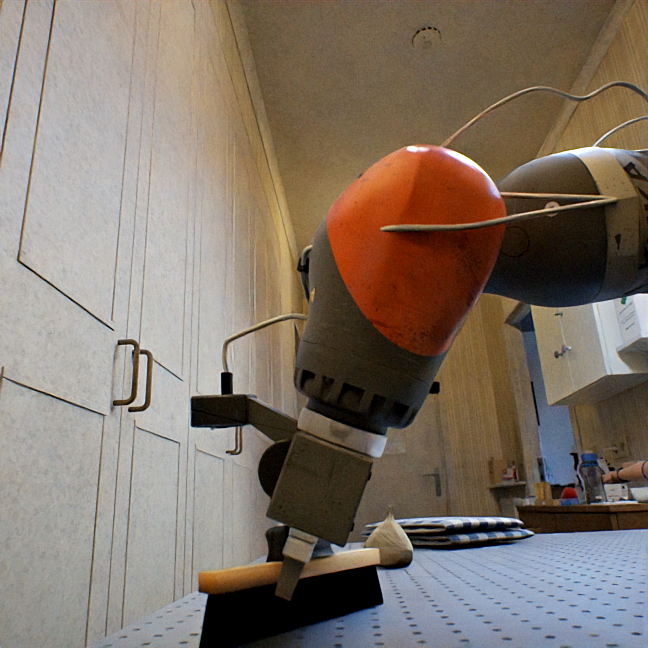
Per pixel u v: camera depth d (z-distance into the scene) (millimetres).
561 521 2103
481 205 381
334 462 368
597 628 343
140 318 973
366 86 2475
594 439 2640
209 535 1334
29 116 658
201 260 1411
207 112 1598
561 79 2490
